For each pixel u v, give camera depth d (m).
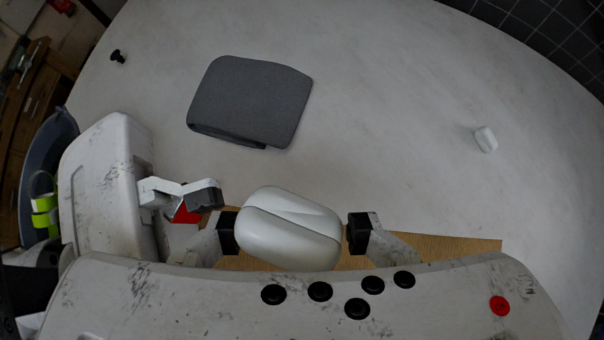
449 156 0.443
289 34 0.518
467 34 0.499
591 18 0.259
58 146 0.319
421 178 0.438
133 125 0.126
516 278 0.074
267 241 0.105
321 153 0.458
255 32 0.526
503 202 0.417
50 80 0.638
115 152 0.112
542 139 0.435
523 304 0.062
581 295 0.343
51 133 0.288
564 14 0.317
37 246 0.088
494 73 0.474
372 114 0.468
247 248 0.107
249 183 0.455
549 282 0.369
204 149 0.475
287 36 0.517
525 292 0.066
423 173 0.440
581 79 0.440
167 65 0.529
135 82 0.529
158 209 0.134
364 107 0.471
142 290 0.065
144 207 0.120
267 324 0.063
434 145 0.449
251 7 0.547
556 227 0.393
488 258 0.086
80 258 0.068
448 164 0.440
